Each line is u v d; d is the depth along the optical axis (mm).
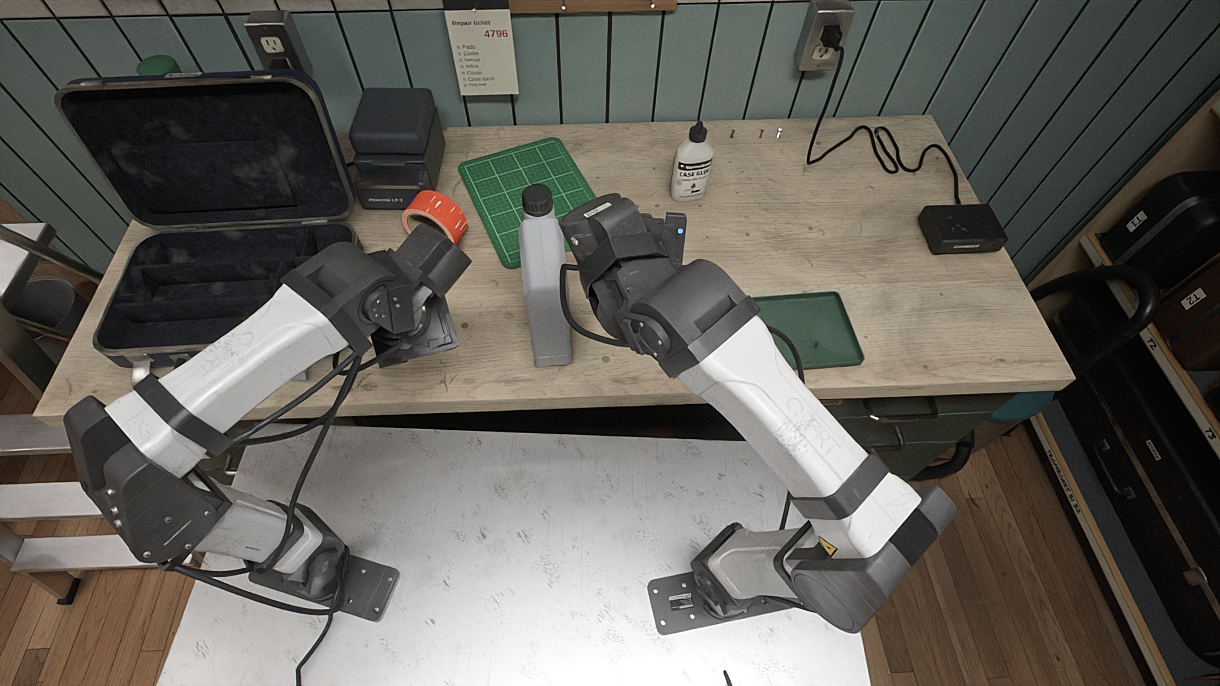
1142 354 1578
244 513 593
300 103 936
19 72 1151
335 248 566
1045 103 1300
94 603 1568
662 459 936
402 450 944
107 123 937
